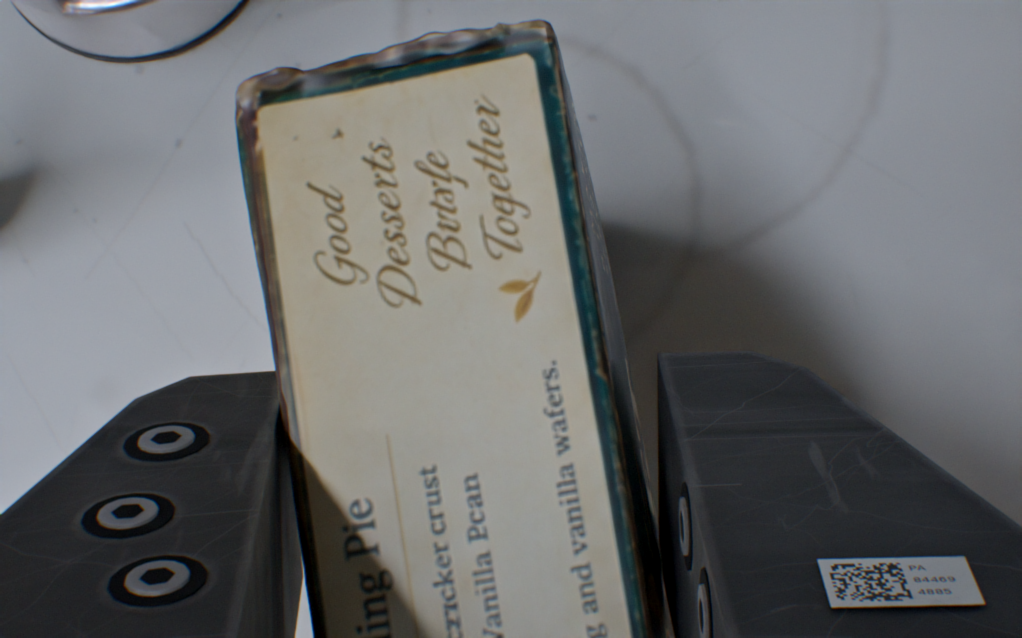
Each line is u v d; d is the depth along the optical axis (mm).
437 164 198
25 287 289
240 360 285
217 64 293
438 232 197
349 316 196
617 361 200
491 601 189
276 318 196
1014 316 280
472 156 198
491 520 190
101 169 291
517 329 193
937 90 286
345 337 195
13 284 289
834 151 286
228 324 286
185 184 290
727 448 185
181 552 169
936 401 278
